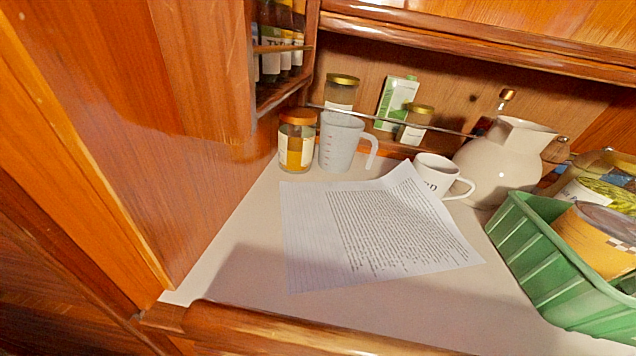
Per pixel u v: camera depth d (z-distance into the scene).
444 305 0.233
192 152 0.186
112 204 0.130
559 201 0.309
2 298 0.295
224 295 0.207
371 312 0.215
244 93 0.146
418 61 0.638
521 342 0.214
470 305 0.238
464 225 0.356
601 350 0.220
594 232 0.222
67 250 0.185
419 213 0.363
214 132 0.168
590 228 0.224
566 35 0.371
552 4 0.343
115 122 0.117
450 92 0.676
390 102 0.622
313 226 0.300
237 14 0.119
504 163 0.336
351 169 0.456
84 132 0.104
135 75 0.123
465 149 0.390
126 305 0.258
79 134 0.102
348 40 0.630
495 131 0.352
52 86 0.089
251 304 0.204
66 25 0.090
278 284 0.224
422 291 0.243
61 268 0.184
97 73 0.104
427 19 0.353
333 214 0.327
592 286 0.197
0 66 0.096
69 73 0.094
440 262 0.282
